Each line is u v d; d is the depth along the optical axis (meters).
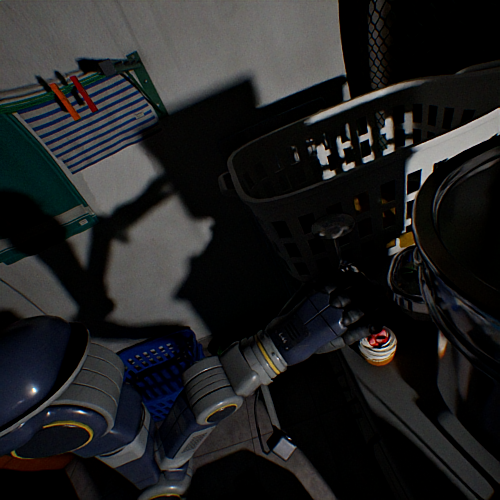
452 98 0.680
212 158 1.261
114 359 0.389
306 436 1.321
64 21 0.955
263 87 1.139
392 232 0.655
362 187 0.544
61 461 1.583
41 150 1.045
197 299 1.690
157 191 1.299
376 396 0.475
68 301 1.544
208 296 1.692
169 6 0.960
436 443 0.405
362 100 0.814
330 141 1.307
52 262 1.400
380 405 0.462
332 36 1.078
